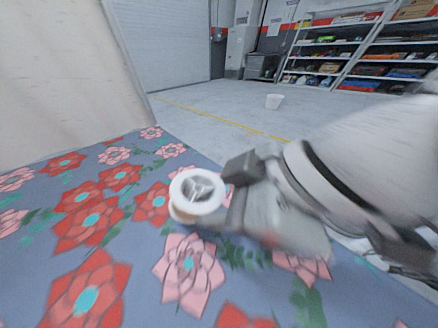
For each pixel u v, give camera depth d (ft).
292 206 0.287
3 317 0.564
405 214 0.209
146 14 8.171
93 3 1.038
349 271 0.656
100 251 0.744
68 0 0.980
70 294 0.614
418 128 0.166
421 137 0.164
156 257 0.717
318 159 0.267
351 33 9.289
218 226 0.442
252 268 0.673
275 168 0.323
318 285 0.620
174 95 10.324
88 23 1.082
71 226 0.856
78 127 1.431
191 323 0.541
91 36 1.143
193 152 1.453
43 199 1.020
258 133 5.385
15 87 1.039
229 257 0.711
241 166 0.361
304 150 0.308
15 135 1.223
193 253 0.728
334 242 0.755
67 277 0.661
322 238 0.262
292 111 7.188
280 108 7.588
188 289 0.618
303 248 0.243
